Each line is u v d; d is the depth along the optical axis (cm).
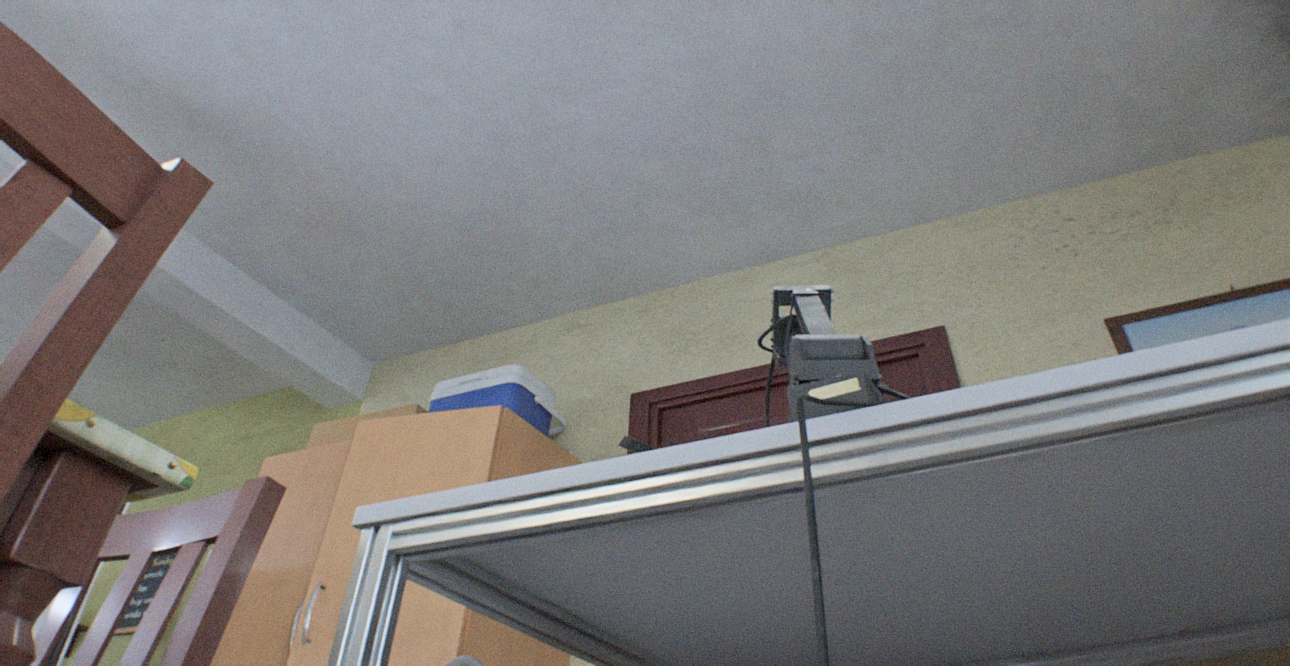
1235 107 246.1
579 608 145.2
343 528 235.7
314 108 260.8
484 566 132.1
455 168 279.3
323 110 261.4
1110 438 89.4
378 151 274.2
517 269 317.3
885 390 112.6
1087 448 99.7
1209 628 149.5
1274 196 240.6
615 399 296.6
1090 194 270.4
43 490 74.2
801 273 300.1
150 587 329.7
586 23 235.1
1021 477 105.5
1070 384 90.5
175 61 246.9
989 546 121.6
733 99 254.3
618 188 284.3
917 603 139.7
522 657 220.8
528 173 280.2
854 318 277.2
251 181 285.6
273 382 381.1
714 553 125.5
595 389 303.7
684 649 161.1
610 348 314.3
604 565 130.1
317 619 217.3
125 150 70.2
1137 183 265.3
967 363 248.7
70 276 66.1
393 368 360.0
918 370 256.6
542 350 328.8
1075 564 126.4
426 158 276.1
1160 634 151.9
